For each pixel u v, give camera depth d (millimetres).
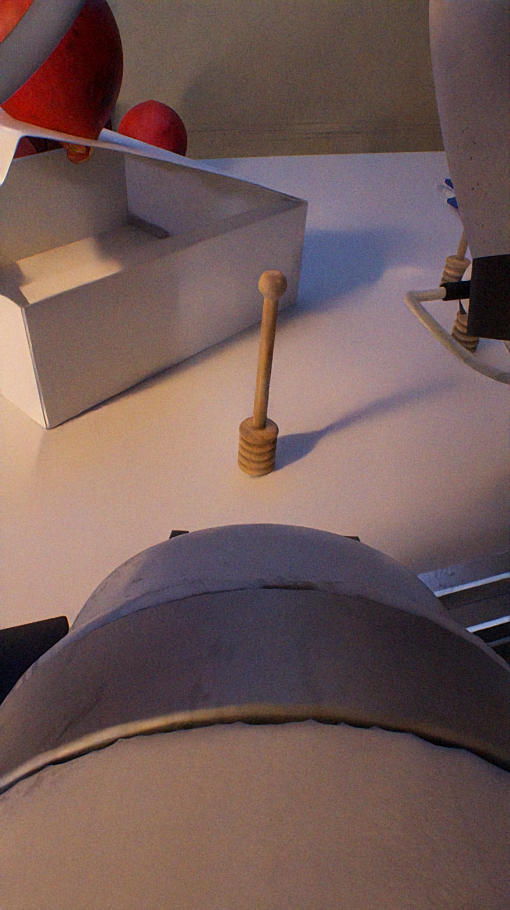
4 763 52
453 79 182
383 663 55
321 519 308
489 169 186
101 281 322
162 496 313
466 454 352
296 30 797
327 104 873
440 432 365
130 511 305
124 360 363
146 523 300
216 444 345
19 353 320
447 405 385
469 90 178
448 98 189
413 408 381
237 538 110
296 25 793
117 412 361
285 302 459
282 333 437
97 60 280
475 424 373
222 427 357
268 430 316
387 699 50
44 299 302
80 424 351
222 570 98
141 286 345
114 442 341
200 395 378
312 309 465
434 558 294
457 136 193
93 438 343
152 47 760
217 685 51
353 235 575
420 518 313
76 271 325
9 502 304
